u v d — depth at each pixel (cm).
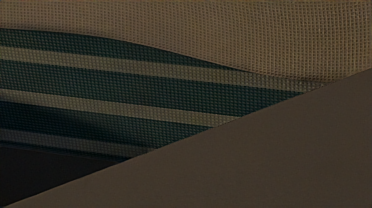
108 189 11.7
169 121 42.4
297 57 38.4
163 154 11.9
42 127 44.7
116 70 41.6
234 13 38.1
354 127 10.6
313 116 11.1
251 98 40.4
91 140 44.3
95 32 40.5
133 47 40.6
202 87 40.8
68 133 44.5
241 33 38.5
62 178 50.1
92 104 43.1
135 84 41.7
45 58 42.3
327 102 11.2
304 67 38.5
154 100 41.9
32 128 45.0
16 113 44.7
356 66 37.8
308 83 39.1
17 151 51.9
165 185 11.3
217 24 38.6
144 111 42.4
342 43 37.4
